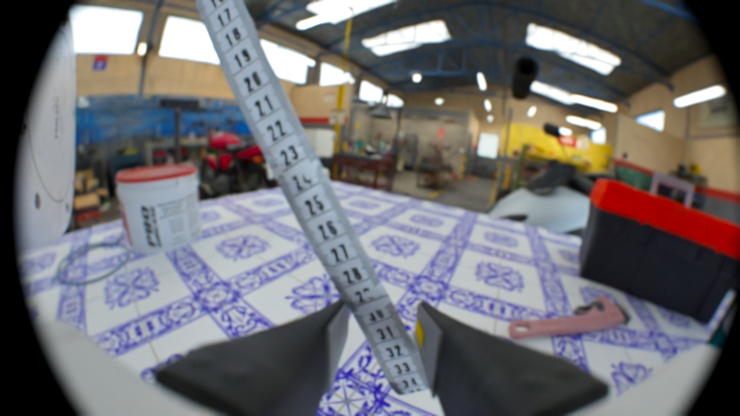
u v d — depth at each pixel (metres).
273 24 4.953
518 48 6.051
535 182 1.125
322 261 0.085
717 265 0.136
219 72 4.232
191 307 0.225
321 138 4.981
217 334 0.200
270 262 0.369
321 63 7.042
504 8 2.521
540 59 5.993
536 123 10.295
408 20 5.487
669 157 2.456
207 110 4.238
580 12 2.794
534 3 3.405
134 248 0.289
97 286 0.174
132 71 2.421
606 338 0.214
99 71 1.771
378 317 0.089
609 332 0.224
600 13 2.428
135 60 2.381
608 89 5.092
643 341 0.182
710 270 0.151
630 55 2.872
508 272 0.418
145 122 3.046
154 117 3.186
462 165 9.239
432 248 0.504
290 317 0.256
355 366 0.202
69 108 0.061
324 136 5.049
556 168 1.072
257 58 0.063
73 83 0.059
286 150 0.076
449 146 9.341
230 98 4.733
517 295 0.341
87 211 1.804
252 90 0.068
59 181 0.054
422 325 0.082
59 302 0.104
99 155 2.292
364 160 3.453
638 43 2.341
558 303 0.313
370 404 0.162
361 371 0.197
